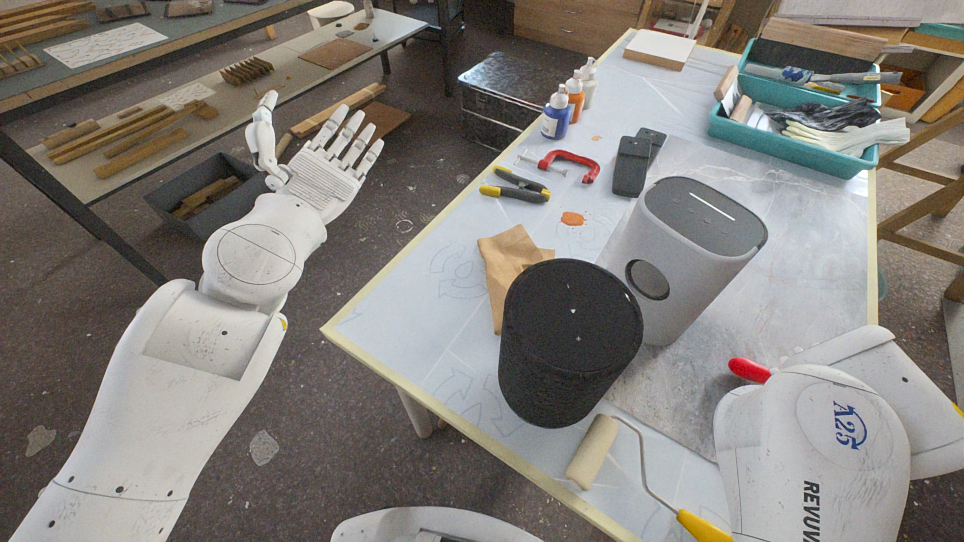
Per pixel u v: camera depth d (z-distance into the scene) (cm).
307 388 130.3
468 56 292.2
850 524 22.6
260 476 113.6
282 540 104.2
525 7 296.0
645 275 54.6
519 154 92.2
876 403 25.1
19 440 118.7
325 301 152.2
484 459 117.6
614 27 271.9
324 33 211.8
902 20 168.7
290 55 194.1
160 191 171.2
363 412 125.7
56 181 109.0
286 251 34.5
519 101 185.7
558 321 39.1
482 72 202.2
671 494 49.8
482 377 59.0
